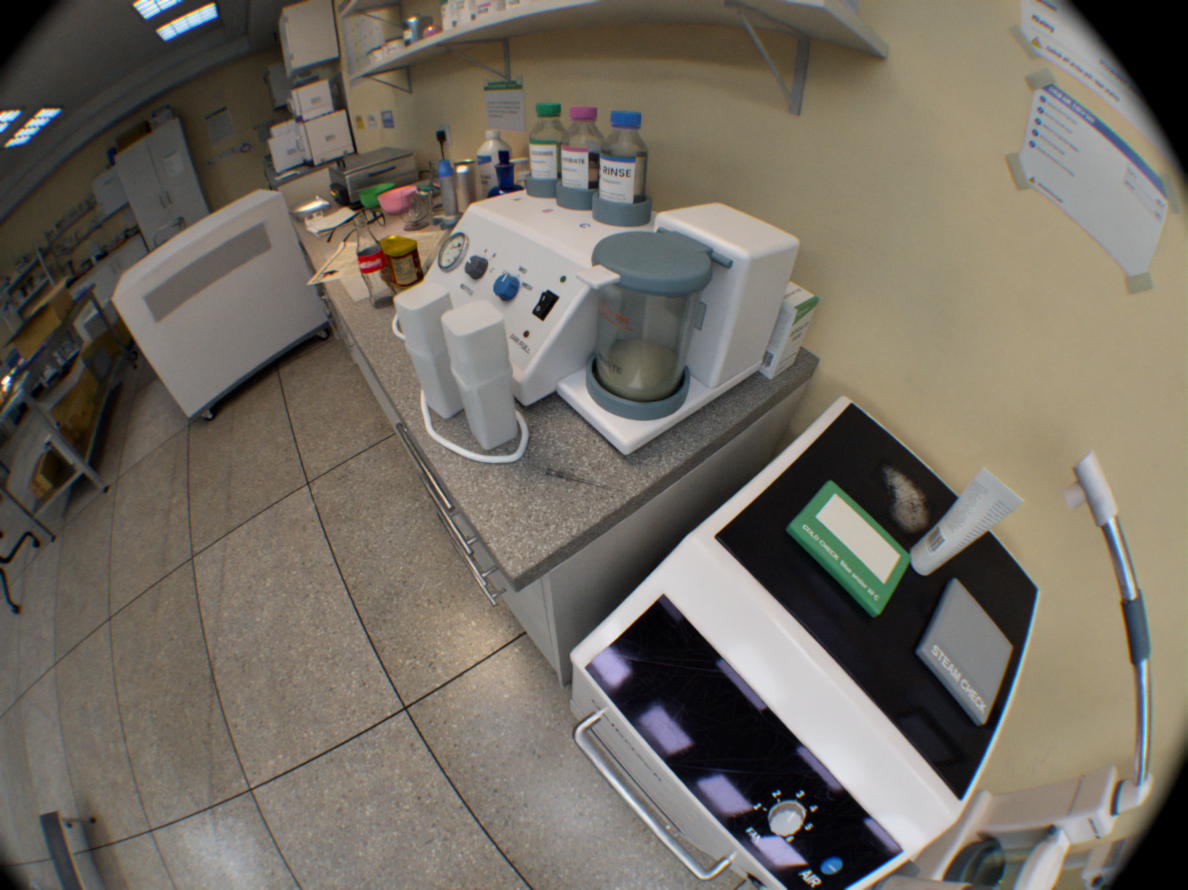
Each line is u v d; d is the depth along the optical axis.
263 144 3.370
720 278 0.384
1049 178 0.148
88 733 0.730
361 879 0.704
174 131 2.186
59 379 1.406
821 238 0.485
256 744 0.919
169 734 0.862
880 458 0.428
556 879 0.751
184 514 1.447
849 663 0.291
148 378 2.188
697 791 0.316
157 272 1.159
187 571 1.276
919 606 0.312
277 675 1.073
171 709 0.923
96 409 1.656
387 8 0.853
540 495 0.440
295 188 1.943
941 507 0.380
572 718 1.040
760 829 0.273
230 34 1.651
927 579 0.328
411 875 0.735
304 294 1.867
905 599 0.319
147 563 1.280
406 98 1.218
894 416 0.523
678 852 0.391
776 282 0.407
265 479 1.563
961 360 0.385
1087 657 0.242
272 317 1.790
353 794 0.871
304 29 1.193
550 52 0.629
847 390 0.582
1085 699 0.230
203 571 1.283
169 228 2.919
